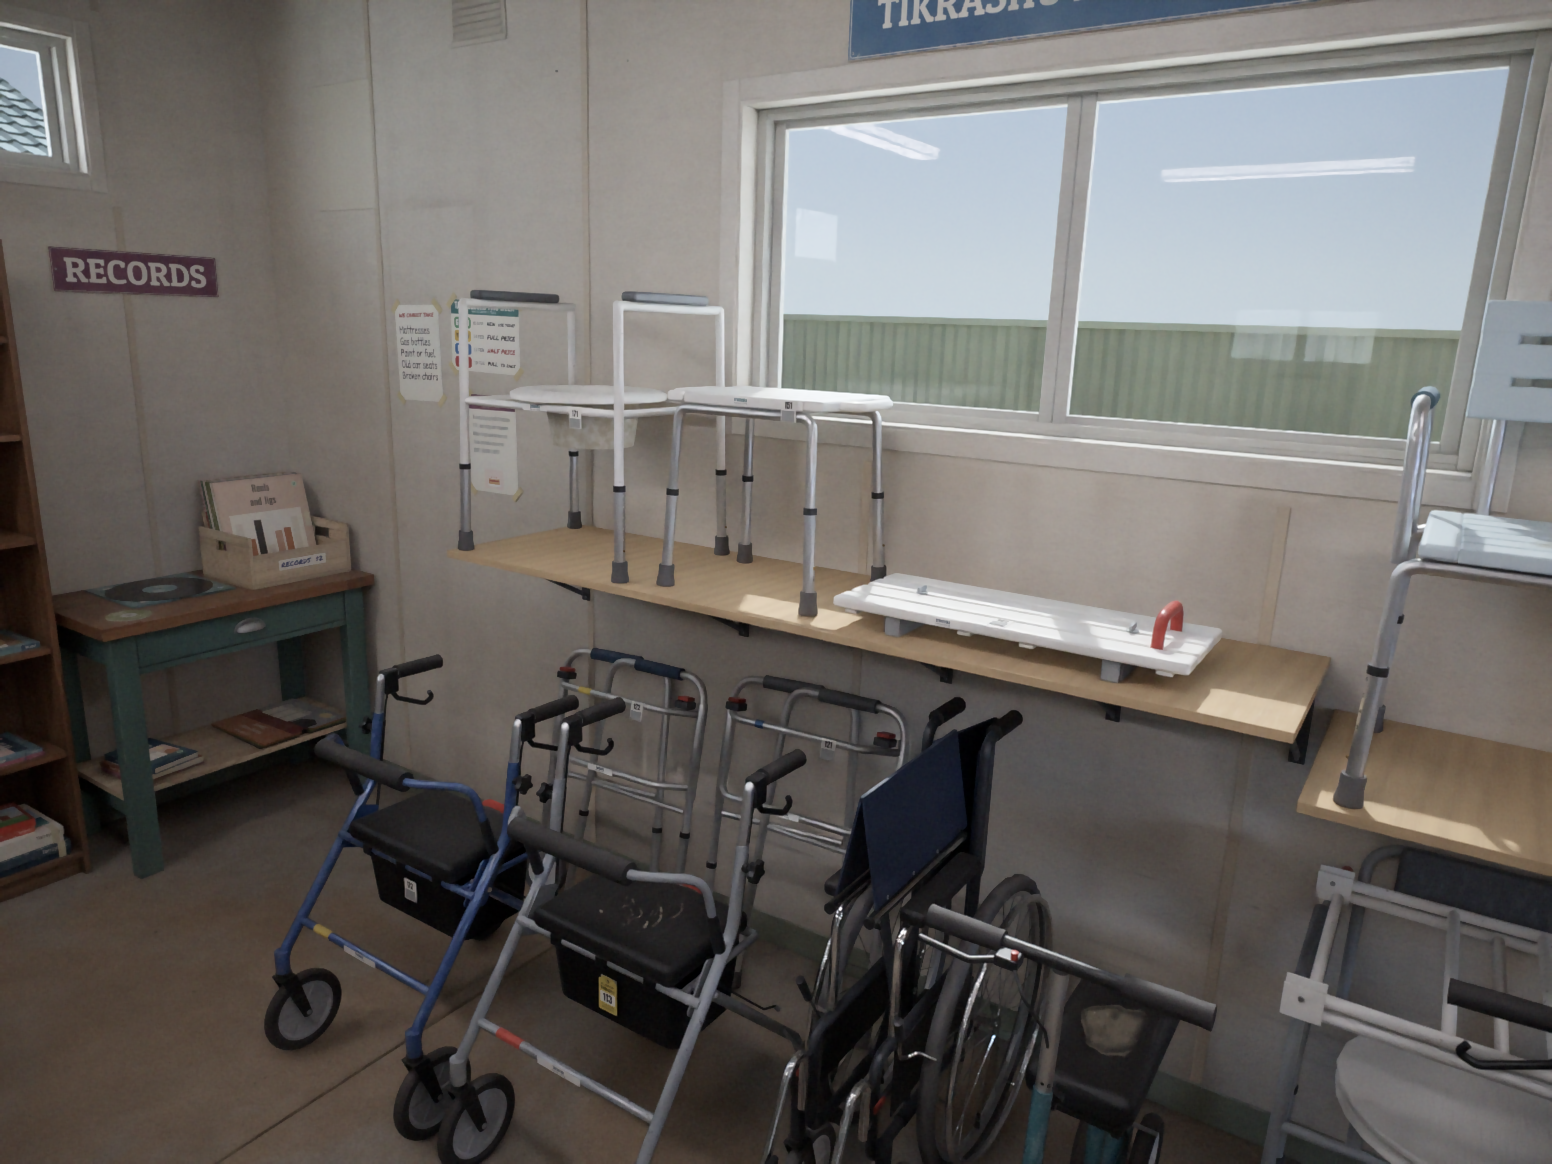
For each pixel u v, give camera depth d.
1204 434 2.105
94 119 3.080
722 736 2.854
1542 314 1.635
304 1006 2.385
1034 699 2.316
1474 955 1.918
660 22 2.536
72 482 3.195
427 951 2.801
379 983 2.660
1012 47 2.074
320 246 3.446
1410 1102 1.723
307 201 3.440
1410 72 1.805
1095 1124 1.651
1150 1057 1.714
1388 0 1.720
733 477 2.668
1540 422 1.659
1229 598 2.044
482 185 2.976
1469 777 1.675
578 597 3.069
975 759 2.179
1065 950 2.388
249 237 3.527
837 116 2.419
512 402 2.450
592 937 1.956
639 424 2.812
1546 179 1.649
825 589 2.345
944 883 1.871
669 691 2.901
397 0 3.030
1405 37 1.739
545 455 3.036
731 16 2.423
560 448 2.996
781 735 2.623
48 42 2.995
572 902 2.060
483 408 3.145
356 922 2.923
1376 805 1.563
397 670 2.463
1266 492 1.971
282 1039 2.357
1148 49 1.936
